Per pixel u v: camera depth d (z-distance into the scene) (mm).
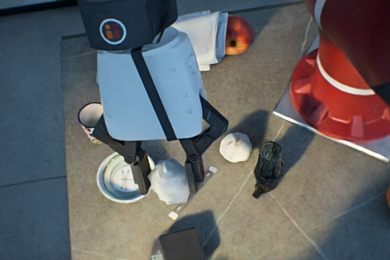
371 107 1016
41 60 2374
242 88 1121
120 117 632
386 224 966
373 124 1043
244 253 950
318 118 1048
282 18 1209
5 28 2473
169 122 622
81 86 1139
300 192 1003
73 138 1078
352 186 1005
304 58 1127
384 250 943
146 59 592
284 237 962
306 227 969
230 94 1115
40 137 2182
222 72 1143
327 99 1034
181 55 593
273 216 982
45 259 1933
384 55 687
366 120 1041
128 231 978
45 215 2016
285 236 962
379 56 694
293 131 1067
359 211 980
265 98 1107
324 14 758
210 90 1122
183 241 935
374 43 698
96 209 1001
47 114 2235
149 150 1058
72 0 2505
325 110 1045
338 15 736
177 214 985
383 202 987
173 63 593
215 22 1073
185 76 599
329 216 978
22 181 2089
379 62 697
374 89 734
